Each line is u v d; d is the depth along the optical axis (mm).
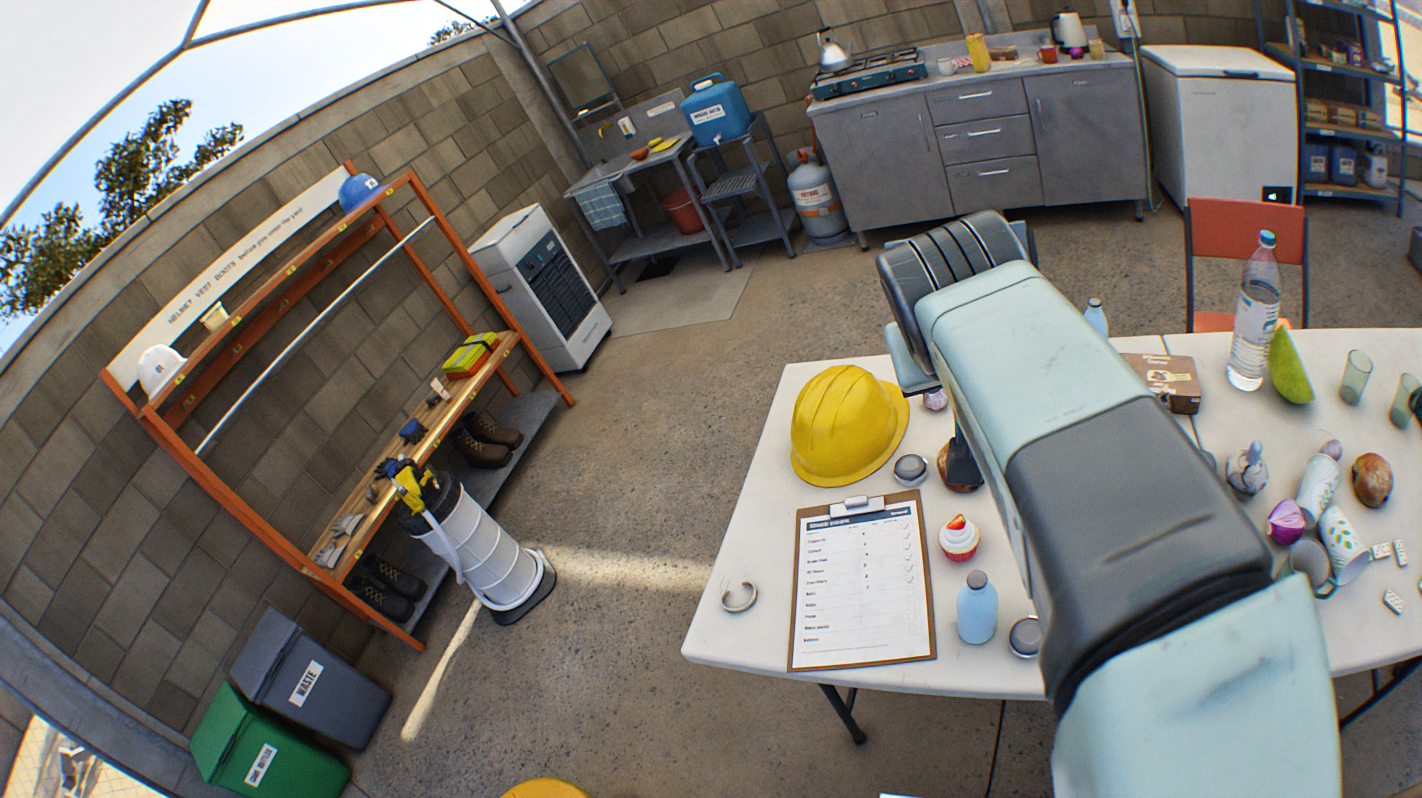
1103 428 130
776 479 1116
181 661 1687
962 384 185
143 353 1610
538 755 1678
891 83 2357
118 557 1521
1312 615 58
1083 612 101
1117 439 124
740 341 2918
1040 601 133
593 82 3304
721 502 2175
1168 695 71
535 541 2496
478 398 3213
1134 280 1904
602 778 1531
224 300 1976
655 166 3889
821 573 910
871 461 1014
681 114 3309
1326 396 539
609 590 2099
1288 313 1307
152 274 1674
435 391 2659
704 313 3300
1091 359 149
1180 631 77
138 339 1588
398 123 2702
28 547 1167
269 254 2151
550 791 1162
